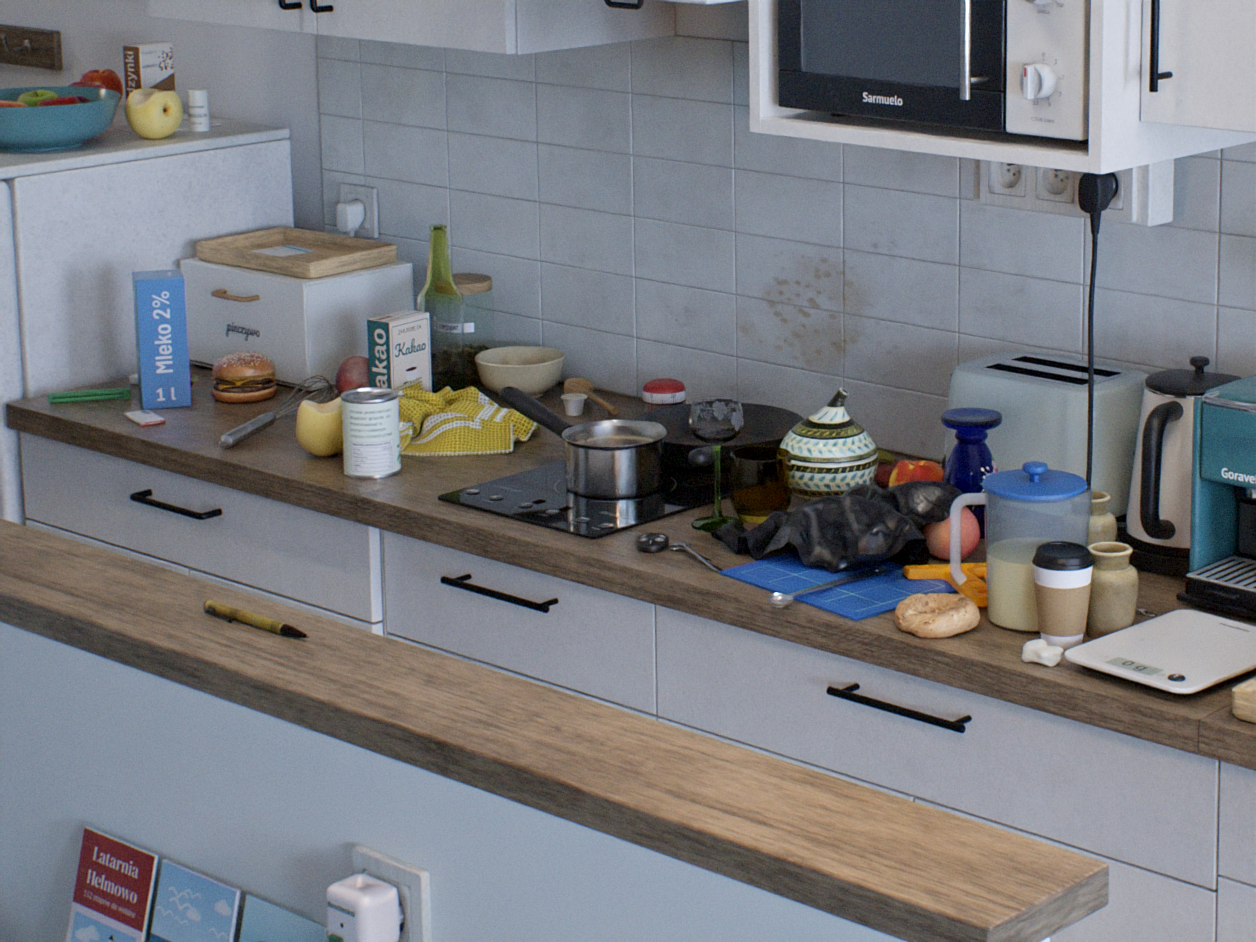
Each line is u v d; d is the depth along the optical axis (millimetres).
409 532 3588
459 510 3573
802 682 3223
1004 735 3035
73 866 2427
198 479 3907
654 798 1950
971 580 3212
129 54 4594
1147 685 2890
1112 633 3021
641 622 3386
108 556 2529
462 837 2071
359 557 3697
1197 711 2833
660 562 3345
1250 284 3413
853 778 3197
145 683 2312
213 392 4161
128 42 4861
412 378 4087
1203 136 3198
